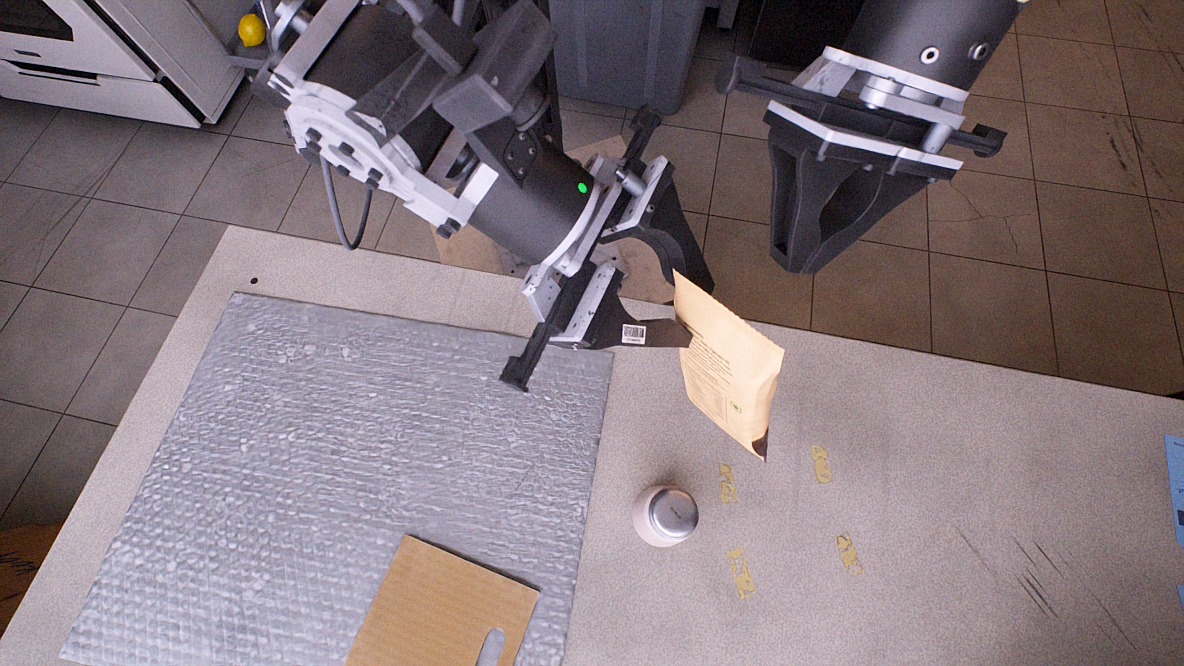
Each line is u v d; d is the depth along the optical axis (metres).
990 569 0.472
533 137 0.220
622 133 1.684
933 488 0.499
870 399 0.533
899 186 0.249
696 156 1.643
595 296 0.245
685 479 0.508
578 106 1.731
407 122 0.199
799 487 0.502
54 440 1.348
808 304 1.443
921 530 0.486
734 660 0.450
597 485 0.507
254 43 1.629
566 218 0.233
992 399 0.530
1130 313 1.412
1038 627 0.454
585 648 0.456
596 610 0.467
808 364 0.549
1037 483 0.499
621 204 0.267
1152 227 1.510
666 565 0.479
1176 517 0.484
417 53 0.196
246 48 1.657
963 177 1.590
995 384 0.536
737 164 1.628
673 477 0.509
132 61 1.417
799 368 0.547
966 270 1.471
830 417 0.527
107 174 1.669
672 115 1.708
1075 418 0.521
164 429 0.538
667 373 0.548
